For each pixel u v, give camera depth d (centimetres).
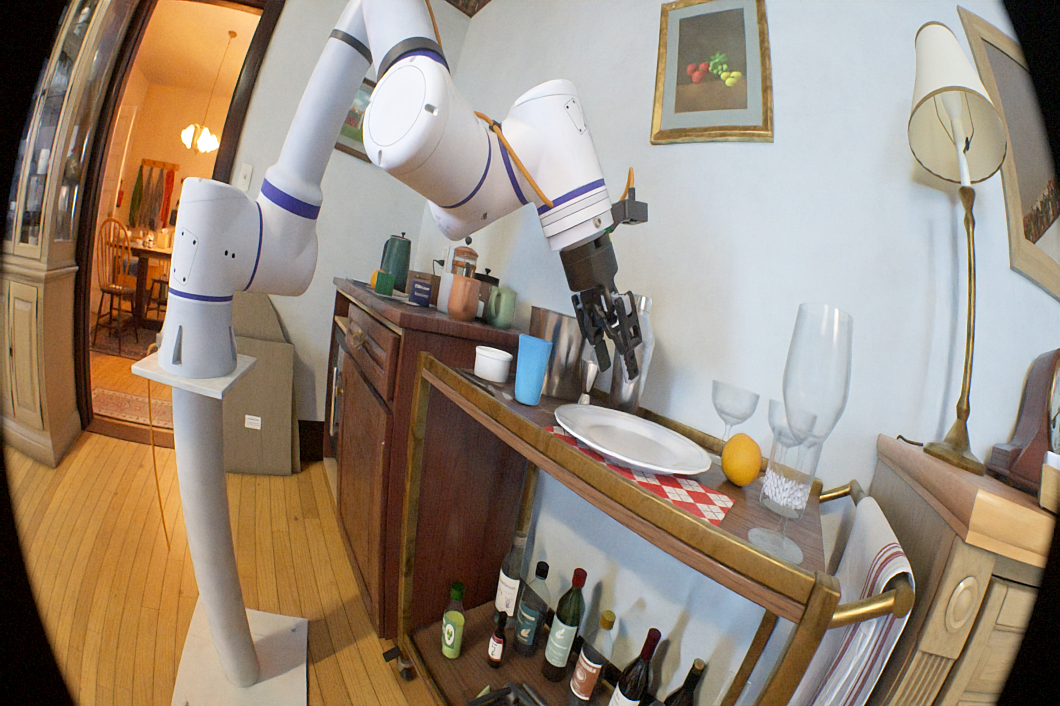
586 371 65.8
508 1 154.6
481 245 145.0
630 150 92.2
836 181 49.8
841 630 20.6
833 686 15.7
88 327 57.1
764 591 21.7
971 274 17.7
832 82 47.5
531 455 44.2
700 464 44.7
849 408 47.1
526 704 62.8
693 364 75.2
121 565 35.8
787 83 56.8
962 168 16.7
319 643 74.6
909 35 26.2
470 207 40.2
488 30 166.6
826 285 52.4
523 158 39.4
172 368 35.0
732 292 69.0
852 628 17.5
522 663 79.3
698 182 76.2
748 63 63.2
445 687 65.6
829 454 49.5
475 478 96.3
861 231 45.8
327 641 76.9
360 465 91.2
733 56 66.1
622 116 94.8
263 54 107.6
